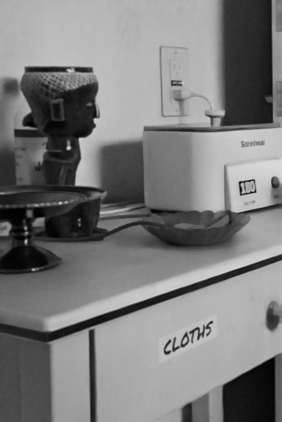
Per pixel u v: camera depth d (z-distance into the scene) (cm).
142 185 123.1
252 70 147.4
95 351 64.7
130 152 120.4
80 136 87.8
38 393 62.4
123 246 84.2
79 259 77.8
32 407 63.0
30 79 84.4
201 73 134.3
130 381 68.5
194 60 132.4
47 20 105.6
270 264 82.9
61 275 71.0
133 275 70.5
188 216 93.1
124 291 64.8
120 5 117.0
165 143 103.8
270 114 153.7
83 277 70.0
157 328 71.0
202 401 131.6
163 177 104.6
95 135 114.0
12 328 59.3
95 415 65.4
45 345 61.4
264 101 137.5
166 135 103.5
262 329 86.2
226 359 80.7
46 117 85.5
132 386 68.7
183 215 93.0
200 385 77.1
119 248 83.1
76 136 87.7
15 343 65.1
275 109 128.8
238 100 144.1
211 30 136.0
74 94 84.8
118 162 118.3
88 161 113.1
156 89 124.7
